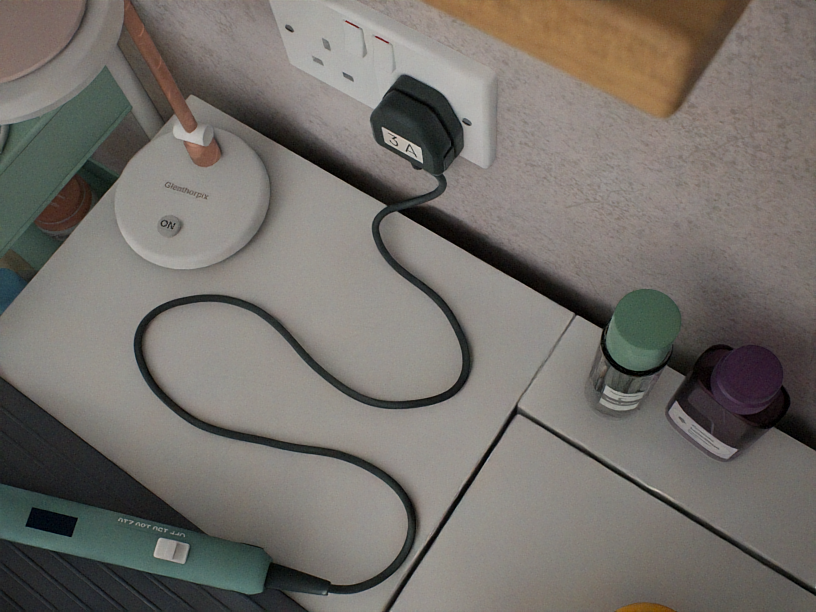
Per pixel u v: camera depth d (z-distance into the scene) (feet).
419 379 1.918
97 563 1.816
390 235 2.044
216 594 1.778
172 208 2.043
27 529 1.660
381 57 1.569
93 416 1.944
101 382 1.970
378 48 1.555
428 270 2.006
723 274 1.580
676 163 1.385
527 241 1.952
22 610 1.793
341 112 1.962
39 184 2.061
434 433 1.874
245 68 2.073
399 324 1.966
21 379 1.987
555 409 1.872
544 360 1.913
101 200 2.135
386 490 1.839
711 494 1.787
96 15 1.316
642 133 1.372
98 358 1.991
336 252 2.039
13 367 1.999
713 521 1.768
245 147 2.091
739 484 1.790
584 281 1.951
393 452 1.866
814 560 1.729
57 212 3.131
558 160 1.587
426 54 1.495
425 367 1.926
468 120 1.592
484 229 2.036
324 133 2.119
